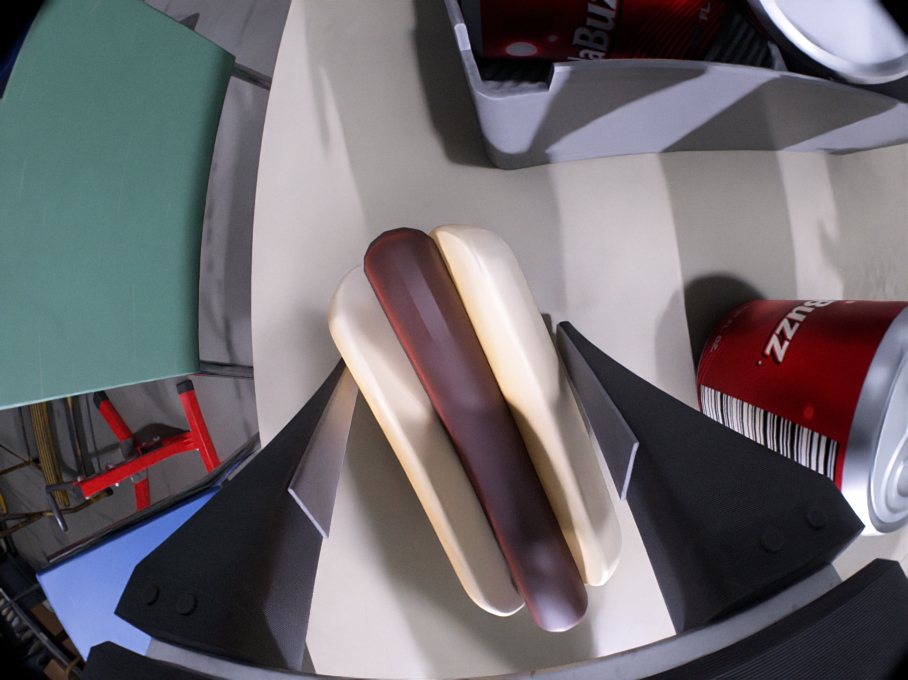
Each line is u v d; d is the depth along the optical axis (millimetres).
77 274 210
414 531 155
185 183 309
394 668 170
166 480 1050
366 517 157
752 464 51
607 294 136
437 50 130
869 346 52
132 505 1101
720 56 112
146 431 1035
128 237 257
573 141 107
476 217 138
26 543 1434
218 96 316
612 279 135
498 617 158
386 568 160
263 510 62
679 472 55
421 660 167
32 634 800
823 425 61
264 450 80
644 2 70
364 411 151
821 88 54
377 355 103
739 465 52
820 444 62
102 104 188
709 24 70
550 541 107
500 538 110
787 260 125
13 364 155
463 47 69
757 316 105
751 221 126
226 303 941
